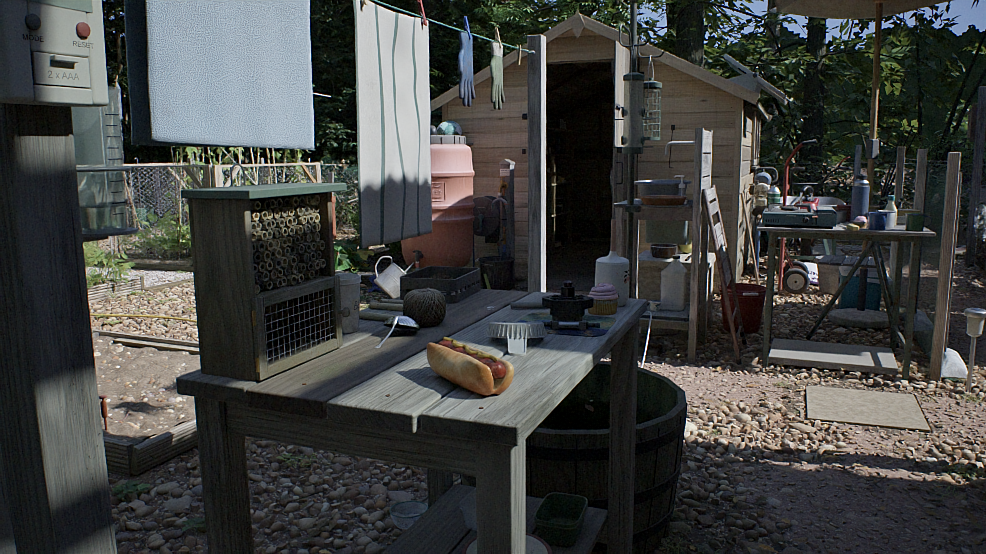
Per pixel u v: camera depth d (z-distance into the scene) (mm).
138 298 5623
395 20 1869
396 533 2071
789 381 3396
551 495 1578
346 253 6301
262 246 1005
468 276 1575
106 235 647
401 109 1941
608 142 8648
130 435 2595
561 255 7640
